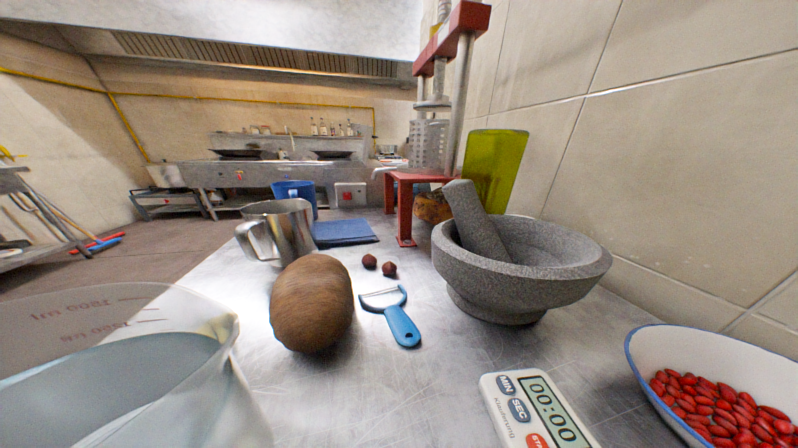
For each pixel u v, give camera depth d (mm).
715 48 236
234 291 323
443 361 225
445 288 340
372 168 763
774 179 210
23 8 1416
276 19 1682
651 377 208
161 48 2114
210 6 1579
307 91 2674
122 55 2104
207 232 2207
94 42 2008
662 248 294
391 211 701
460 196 276
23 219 1640
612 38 324
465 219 281
